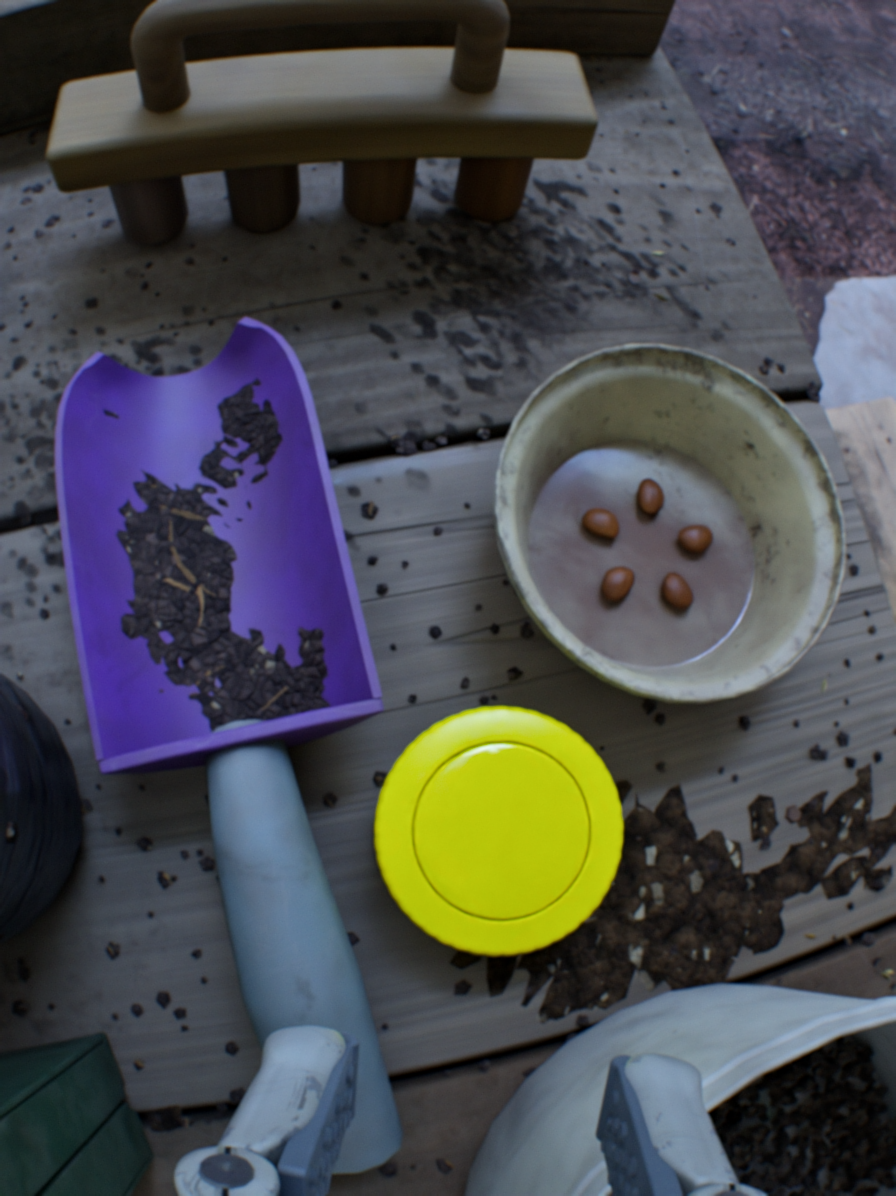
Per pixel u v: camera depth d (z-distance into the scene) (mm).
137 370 288
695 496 291
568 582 279
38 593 266
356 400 292
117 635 242
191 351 290
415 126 249
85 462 249
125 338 290
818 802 274
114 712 230
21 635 262
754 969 259
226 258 302
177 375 284
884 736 282
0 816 178
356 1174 231
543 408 260
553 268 312
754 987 241
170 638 258
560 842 234
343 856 256
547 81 256
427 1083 243
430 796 234
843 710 283
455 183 320
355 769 263
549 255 314
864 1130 235
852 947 265
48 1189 150
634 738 274
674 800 269
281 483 263
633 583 277
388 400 293
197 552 268
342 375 294
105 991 238
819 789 275
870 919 266
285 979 202
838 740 279
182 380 283
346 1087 113
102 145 235
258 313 297
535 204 320
